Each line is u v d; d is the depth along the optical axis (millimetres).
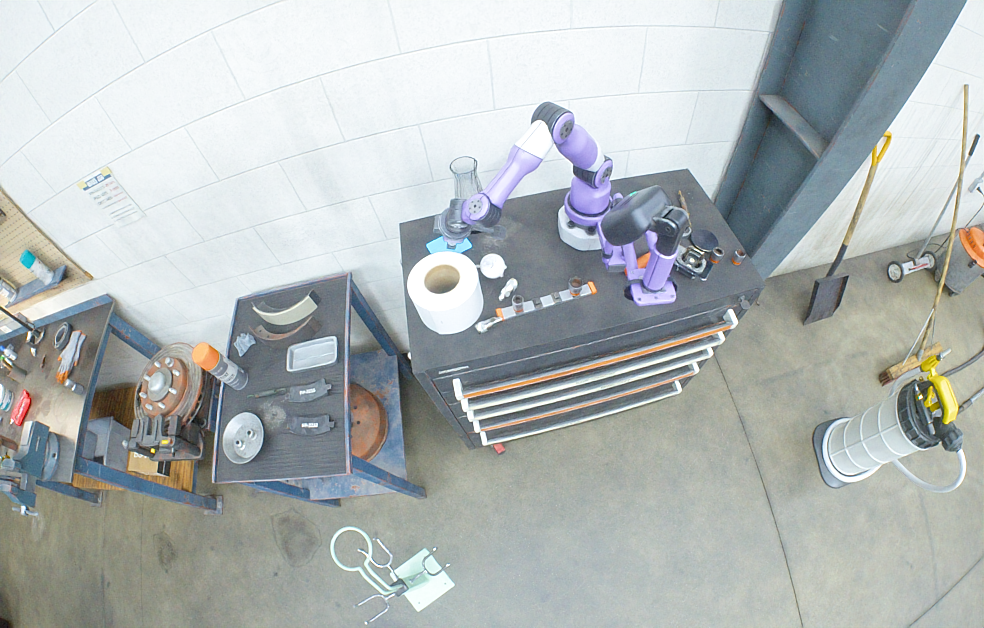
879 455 1165
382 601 1371
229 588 1366
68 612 1113
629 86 995
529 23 816
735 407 1709
